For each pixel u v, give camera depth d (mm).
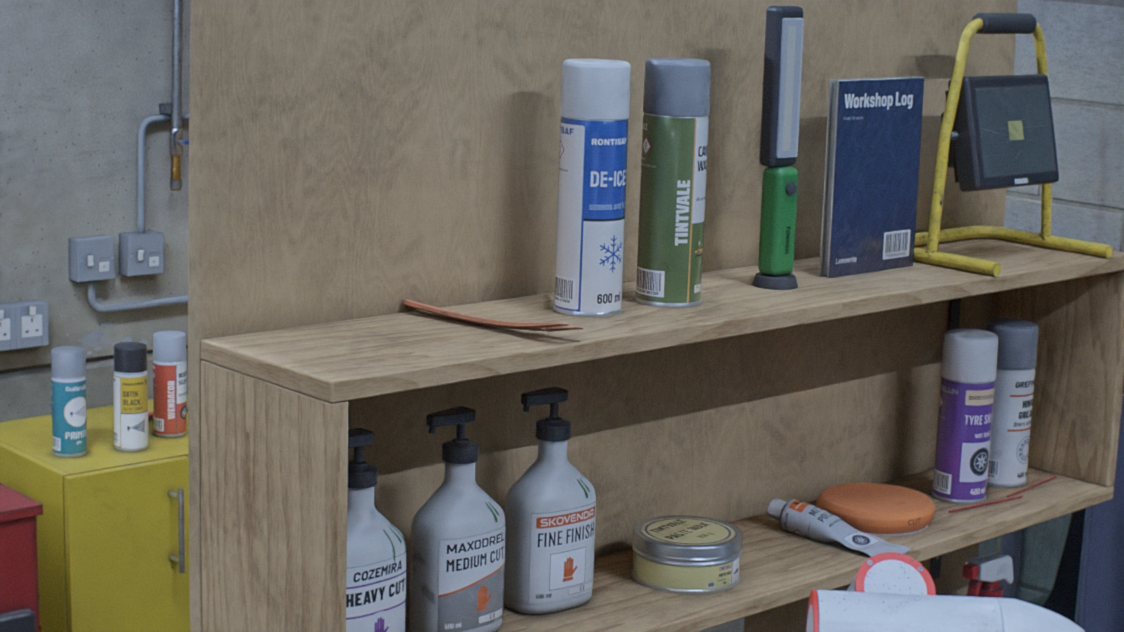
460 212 1924
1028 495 2397
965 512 2320
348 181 1828
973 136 2248
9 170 3967
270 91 1755
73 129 4052
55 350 3764
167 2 4155
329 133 1805
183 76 4210
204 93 1709
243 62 1731
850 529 2193
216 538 1755
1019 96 2312
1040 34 2343
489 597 1860
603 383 2090
